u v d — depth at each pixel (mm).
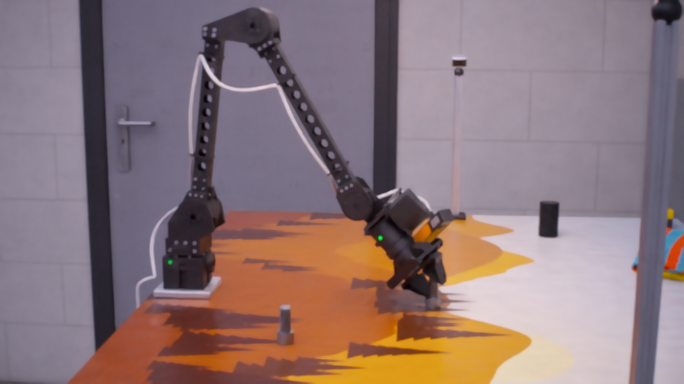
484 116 3223
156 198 3388
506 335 1602
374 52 3216
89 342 3522
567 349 1531
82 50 3300
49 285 3493
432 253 1768
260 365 1458
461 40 3181
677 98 2843
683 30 2783
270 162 3324
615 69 3151
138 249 3432
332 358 1491
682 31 2793
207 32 1724
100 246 3433
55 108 3360
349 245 2260
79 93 3341
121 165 3369
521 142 3228
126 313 3485
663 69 796
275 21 1745
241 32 1713
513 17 3150
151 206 3396
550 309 1750
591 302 1793
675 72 795
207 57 1780
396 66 3209
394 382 1390
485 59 3186
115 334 1599
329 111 3270
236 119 3306
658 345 1547
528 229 2443
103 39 3295
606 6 3114
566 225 2493
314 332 1618
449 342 1567
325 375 1418
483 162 3253
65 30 3302
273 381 1392
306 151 3304
